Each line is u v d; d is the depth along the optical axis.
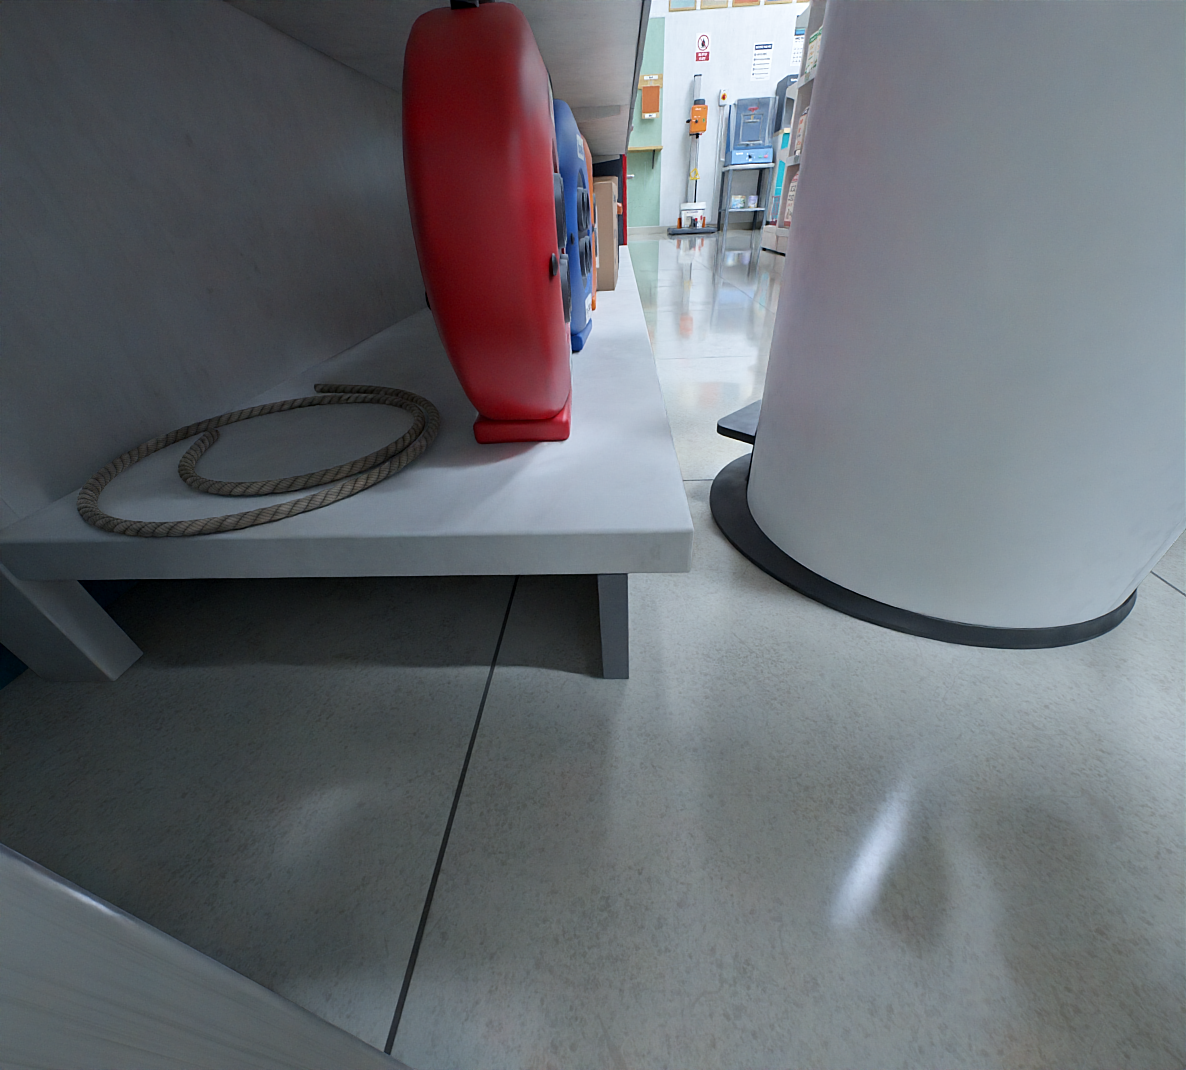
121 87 0.390
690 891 0.246
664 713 0.333
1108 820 0.265
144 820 0.288
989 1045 0.198
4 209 0.315
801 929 0.232
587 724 0.329
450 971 0.224
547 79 0.297
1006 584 0.338
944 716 0.322
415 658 0.384
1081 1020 0.202
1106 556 0.319
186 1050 0.072
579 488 0.320
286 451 0.393
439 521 0.293
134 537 0.294
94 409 0.367
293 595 0.456
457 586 0.457
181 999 0.071
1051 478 0.291
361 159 0.754
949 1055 0.196
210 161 0.475
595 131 1.439
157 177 0.420
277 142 0.568
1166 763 0.290
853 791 0.284
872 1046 0.199
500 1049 0.203
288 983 0.223
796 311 0.371
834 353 0.339
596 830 0.272
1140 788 0.279
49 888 0.055
